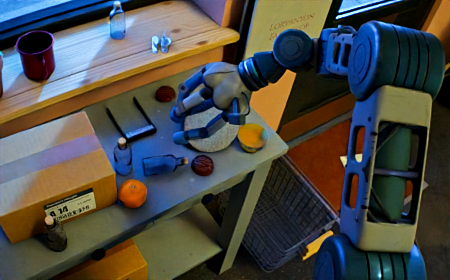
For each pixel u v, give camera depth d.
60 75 0.939
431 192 2.013
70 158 0.803
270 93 1.564
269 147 1.040
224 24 1.142
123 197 0.849
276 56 0.703
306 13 1.188
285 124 1.909
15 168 0.769
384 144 0.463
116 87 1.068
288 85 1.602
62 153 0.808
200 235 1.478
